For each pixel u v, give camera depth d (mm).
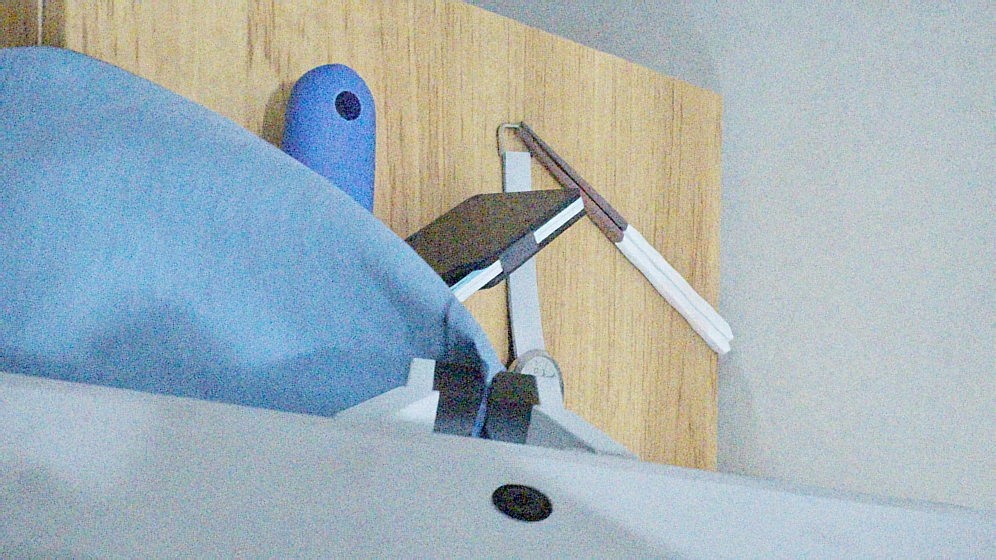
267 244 190
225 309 205
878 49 457
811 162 482
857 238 465
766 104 500
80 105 208
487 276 261
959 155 430
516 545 100
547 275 372
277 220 187
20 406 110
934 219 438
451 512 104
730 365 516
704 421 488
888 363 454
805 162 484
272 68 263
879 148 457
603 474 119
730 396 516
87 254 197
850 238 467
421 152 312
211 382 203
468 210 316
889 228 453
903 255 448
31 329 192
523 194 313
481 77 337
